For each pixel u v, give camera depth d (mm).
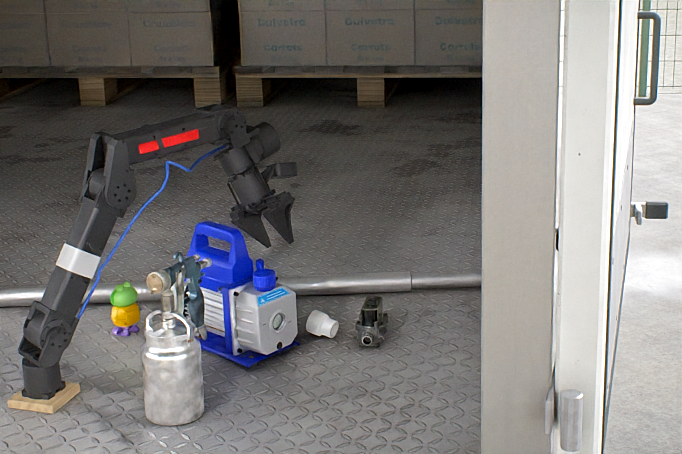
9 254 2695
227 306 2042
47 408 1899
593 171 1433
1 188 3255
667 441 3758
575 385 1525
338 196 3067
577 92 1410
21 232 2855
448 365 2030
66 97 4512
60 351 1908
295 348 2123
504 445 1576
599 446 1590
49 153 3636
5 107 4362
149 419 1855
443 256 2582
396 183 3171
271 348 2044
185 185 3222
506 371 1543
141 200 3092
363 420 1843
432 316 2248
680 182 6651
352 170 3318
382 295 2365
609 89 1401
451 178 3201
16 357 2125
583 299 1486
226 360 2082
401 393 1931
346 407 1888
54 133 3907
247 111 4148
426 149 3526
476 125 3815
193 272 1866
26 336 1930
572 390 1500
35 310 1925
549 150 1443
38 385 1911
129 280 2499
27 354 1918
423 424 1823
